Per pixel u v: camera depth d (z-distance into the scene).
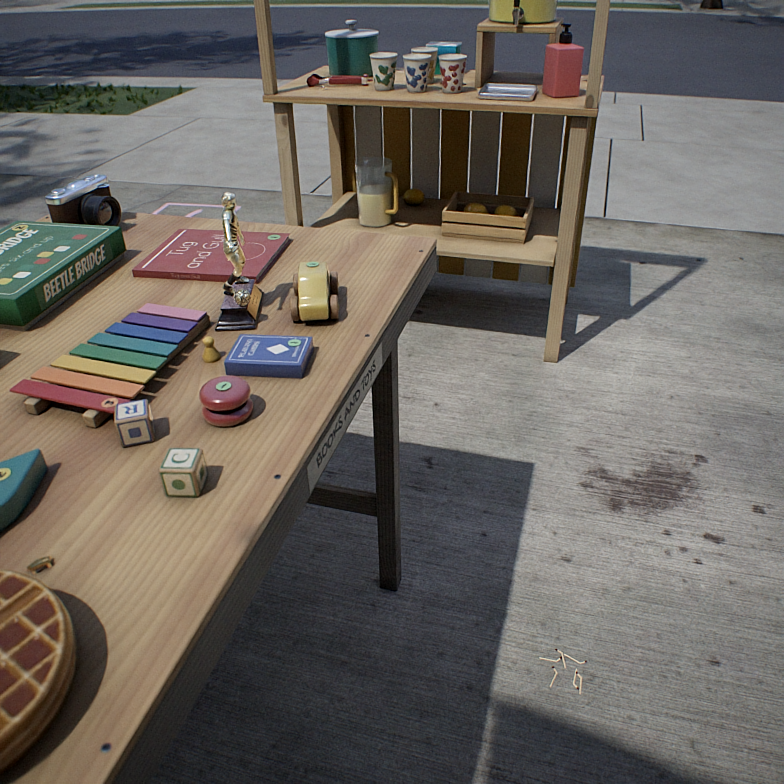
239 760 1.172
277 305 0.962
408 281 1.017
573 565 1.518
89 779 0.427
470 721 1.224
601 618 1.400
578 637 1.364
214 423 0.727
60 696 0.461
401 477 1.772
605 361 2.210
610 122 4.814
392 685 1.287
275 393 0.783
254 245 1.113
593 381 2.117
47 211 3.525
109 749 0.443
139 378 0.776
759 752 1.156
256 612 1.432
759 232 3.094
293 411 0.754
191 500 0.640
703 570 1.495
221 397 0.715
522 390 2.084
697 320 2.422
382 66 1.931
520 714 1.232
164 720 0.491
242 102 5.599
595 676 1.291
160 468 0.627
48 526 0.615
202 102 5.650
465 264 2.847
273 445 0.706
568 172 1.872
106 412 0.745
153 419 0.747
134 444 0.706
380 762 1.166
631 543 1.567
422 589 1.474
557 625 1.389
